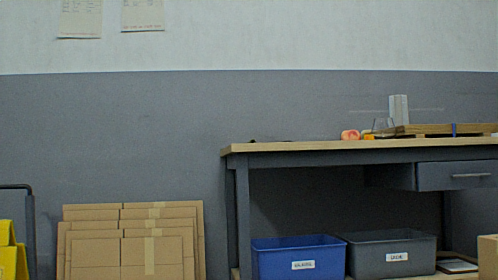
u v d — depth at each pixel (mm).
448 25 2334
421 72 2296
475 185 1678
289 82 2205
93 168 2066
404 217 2235
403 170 1748
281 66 2205
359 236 1994
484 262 1491
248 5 2205
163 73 2133
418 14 2316
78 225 1987
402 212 2235
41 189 2031
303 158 1614
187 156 2123
